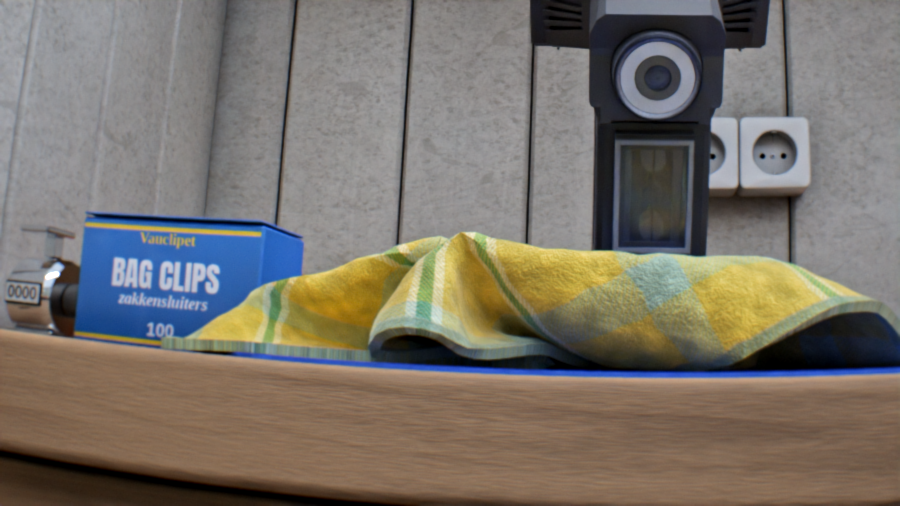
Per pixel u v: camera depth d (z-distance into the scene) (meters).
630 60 0.532
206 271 0.443
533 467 0.257
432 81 1.053
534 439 0.259
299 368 0.273
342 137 1.046
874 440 0.247
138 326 0.441
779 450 0.250
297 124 1.056
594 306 0.311
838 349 0.334
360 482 0.261
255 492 0.296
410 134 1.039
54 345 0.283
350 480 0.261
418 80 1.056
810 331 0.339
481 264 0.331
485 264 0.329
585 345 0.318
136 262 0.451
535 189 1.005
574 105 1.026
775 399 0.254
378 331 0.309
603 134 0.555
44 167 0.740
